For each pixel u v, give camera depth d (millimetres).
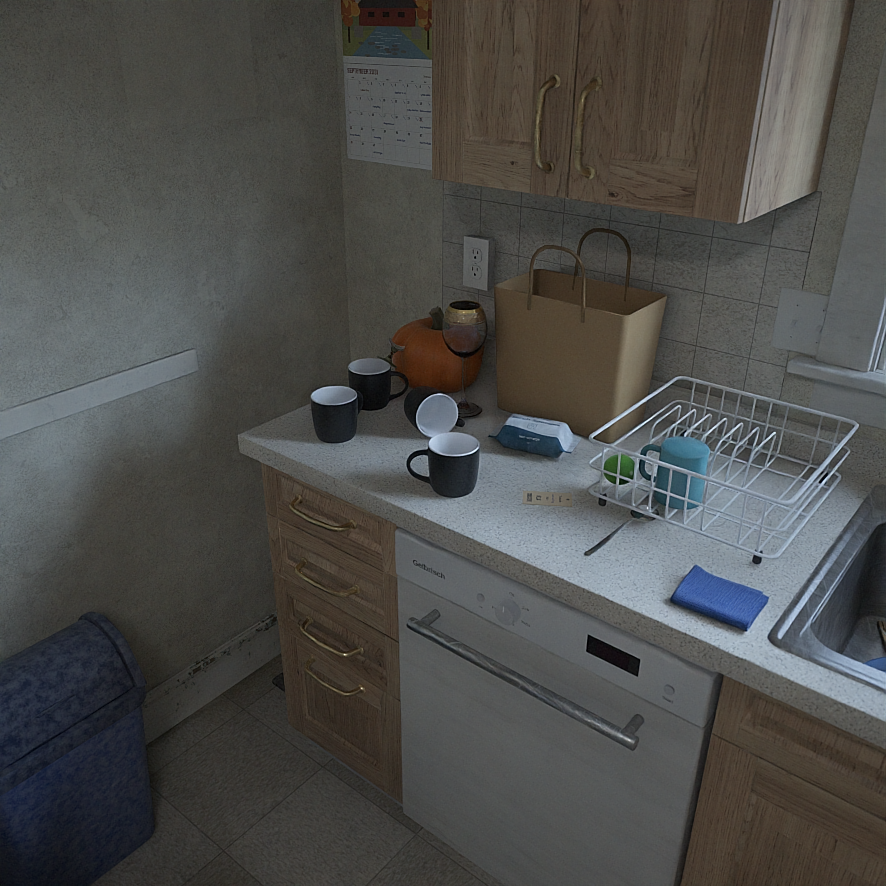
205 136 1795
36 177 1547
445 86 1430
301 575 1716
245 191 1916
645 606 1204
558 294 1781
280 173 1978
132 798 1818
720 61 1139
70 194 1606
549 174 1364
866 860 1153
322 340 2247
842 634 1390
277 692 2325
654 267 1676
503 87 1362
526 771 1521
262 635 2381
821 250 1471
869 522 1402
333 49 1992
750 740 1197
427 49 1829
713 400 1680
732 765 1233
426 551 1475
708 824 1305
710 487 1508
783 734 1166
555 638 1347
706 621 1175
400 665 1655
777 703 1146
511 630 1407
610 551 1327
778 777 1188
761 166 1203
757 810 1243
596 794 1423
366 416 1766
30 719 1581
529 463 1585
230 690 2331
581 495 1481
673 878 1379
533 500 1462
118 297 1746
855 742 1100
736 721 1200
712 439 1626
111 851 1823
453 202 1933
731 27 1116
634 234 1678
